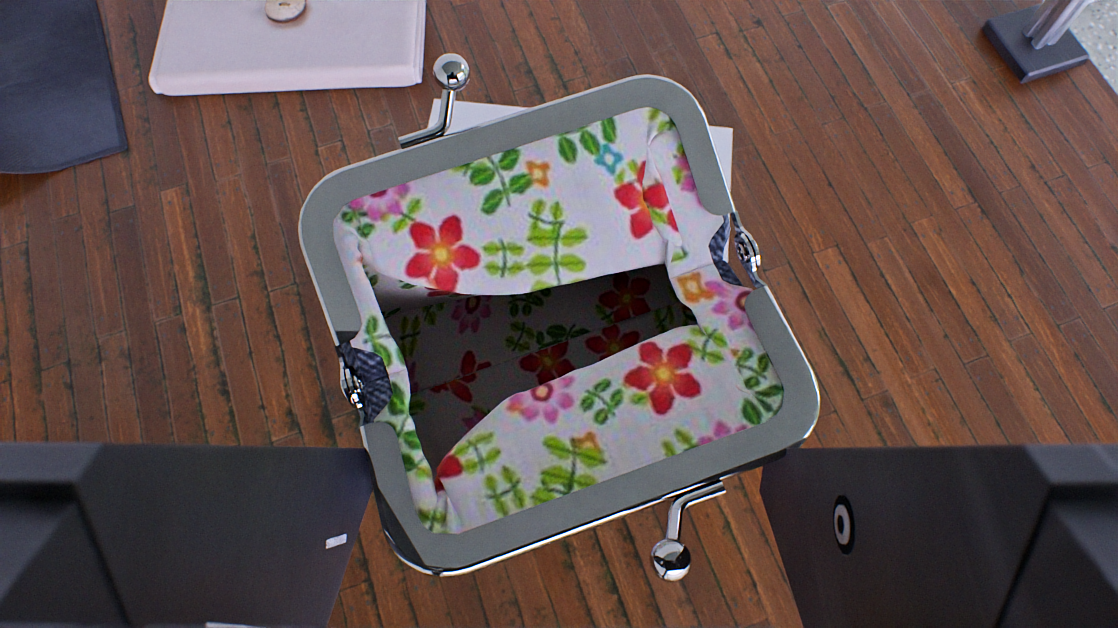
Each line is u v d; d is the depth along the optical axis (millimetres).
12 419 486
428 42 609
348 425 488
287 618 110
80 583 63
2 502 62
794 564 134
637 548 462
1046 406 499
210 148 568
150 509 73
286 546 110
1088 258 542
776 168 568
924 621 85
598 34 615
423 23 610
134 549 71
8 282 524
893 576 93
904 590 90
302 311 518
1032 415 497
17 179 556
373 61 574
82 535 63
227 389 496
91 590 65
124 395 494
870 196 560
